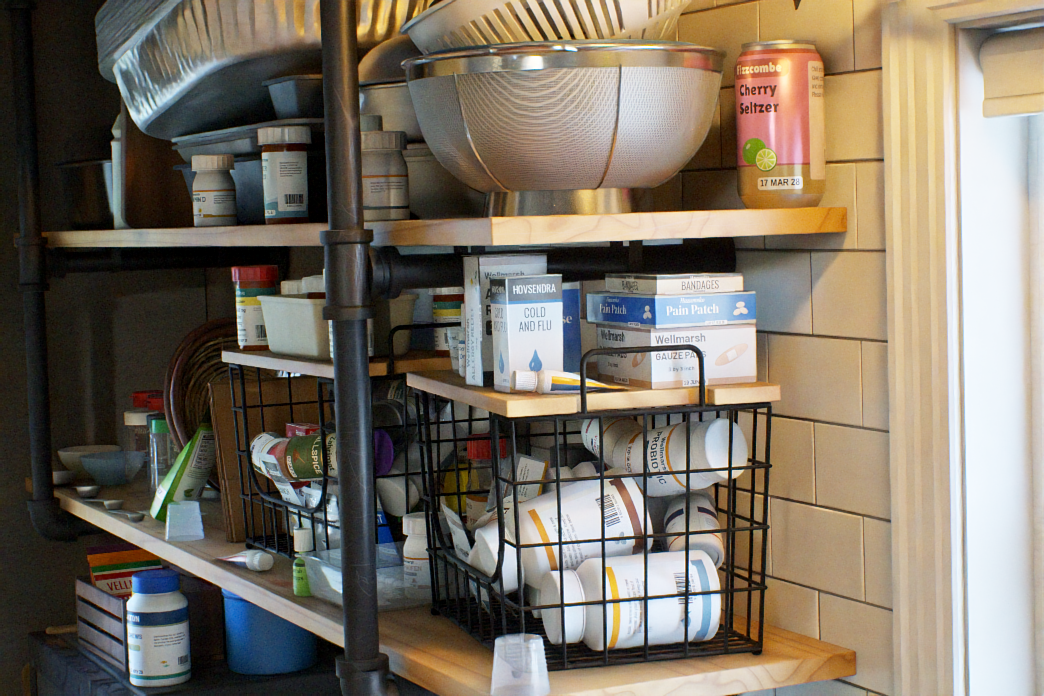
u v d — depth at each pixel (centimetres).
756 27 158.1
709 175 165.6
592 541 143.4
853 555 150.3
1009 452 139.2
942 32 135.9
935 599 139.5
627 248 161.8
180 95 200.3
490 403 144.0
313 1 184.2
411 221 147.3
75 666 236.3
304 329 187.6
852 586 150.6
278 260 260.9
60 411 284.4
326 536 185.4
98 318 286.2
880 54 143.8
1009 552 139.6
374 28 186.9
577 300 150.9
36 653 253.3
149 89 206.7
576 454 175.0
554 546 148.3
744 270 161.6
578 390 143.6
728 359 147.0
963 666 138.8
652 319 144.9
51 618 285.2
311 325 185.7
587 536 149.0
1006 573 139.6
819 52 150.5
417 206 176.1
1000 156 137.7
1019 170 138.5
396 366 183.7
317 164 189.1
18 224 280.6
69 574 286.1
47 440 249.6
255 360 198.0
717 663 147.0
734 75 148.3
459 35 146.3
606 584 145.1
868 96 145.3
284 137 176.8
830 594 153.5
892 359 141.3
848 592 151.1
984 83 135.5
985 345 137.9
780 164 145.6
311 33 184.9
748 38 159.2
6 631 282.5
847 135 147.9
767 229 144.7
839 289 150.0
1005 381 138.8
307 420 216.5
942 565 139.0
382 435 184.8
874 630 148.4
